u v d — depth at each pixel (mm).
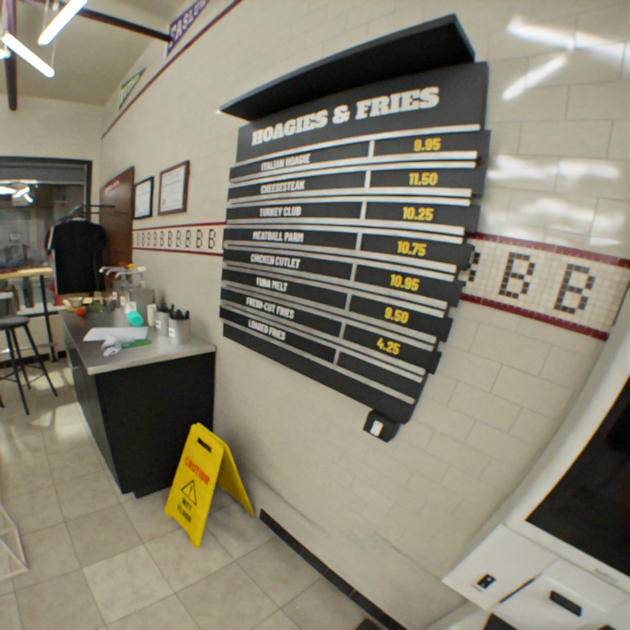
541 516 326
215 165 1083
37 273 2352
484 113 379
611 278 324
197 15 897
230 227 1021
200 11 874
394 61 417
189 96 1107
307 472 1064
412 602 763
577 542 281
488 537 405
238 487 1311
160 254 1652
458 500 626
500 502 541
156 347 1274
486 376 544
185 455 1263
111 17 879
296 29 604
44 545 1083
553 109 301
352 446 876
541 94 304
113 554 1120
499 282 482
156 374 1223
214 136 1042
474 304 535
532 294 438
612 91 226
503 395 520
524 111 338
